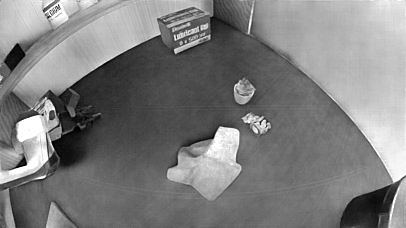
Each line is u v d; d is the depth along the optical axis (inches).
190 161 18.31
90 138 20.96
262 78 26.36
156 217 15.49
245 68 27.70
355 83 17.96
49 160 8.70
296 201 15.83
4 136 9.86
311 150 19.24
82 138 20.93
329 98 23.97
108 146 20.32
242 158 19.31
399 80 9.80
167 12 31.53
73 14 16.75
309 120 21.77
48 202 14.07
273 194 16.65
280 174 17.91
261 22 28.93
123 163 19.05
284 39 26.81
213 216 15.66
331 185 16.20
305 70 26.69
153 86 26.01
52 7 9.80
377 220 6.50
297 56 26.54
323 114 22.24
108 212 15.25
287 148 19.68
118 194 16.74
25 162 17.12
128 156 19.60
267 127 19.52
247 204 16.25
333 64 20.35
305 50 24.09
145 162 19.21
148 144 20.55
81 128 15.19
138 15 27.79
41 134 8.61
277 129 21.23
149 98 24.67
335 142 19.52
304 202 15.60
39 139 8.22
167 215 15.69
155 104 24.01
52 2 9.30
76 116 15.48
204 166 17.99
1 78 7.08
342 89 20.99
